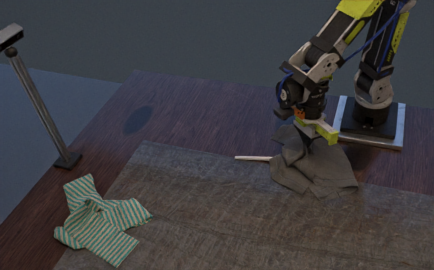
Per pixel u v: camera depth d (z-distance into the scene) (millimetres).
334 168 1021
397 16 872
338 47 855
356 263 842
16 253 949
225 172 1065
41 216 1022
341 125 1106
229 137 1162
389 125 1087
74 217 970
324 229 909
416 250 850
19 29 899
